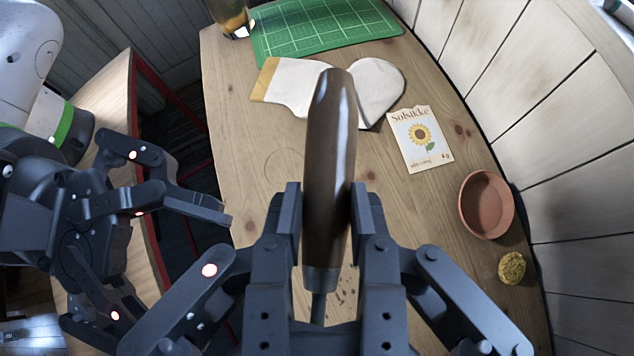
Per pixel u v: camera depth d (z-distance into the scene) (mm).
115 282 114
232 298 87
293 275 320
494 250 303
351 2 457
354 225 106
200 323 69
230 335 963
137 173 380
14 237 53
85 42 742
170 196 118
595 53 119
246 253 89
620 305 129
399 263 85
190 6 1000
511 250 299
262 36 443
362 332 58
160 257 347
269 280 74
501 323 55
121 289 106
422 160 347
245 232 341
